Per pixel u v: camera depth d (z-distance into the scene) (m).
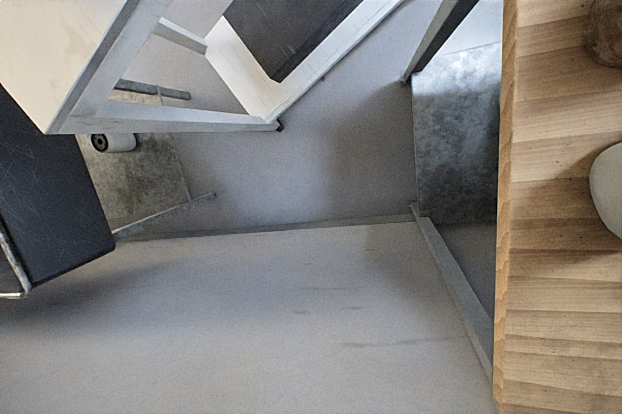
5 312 0.889
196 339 0.596
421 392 0.396
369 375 0.438
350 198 1.222
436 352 0.459
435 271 0.703
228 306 0.704
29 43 0.314
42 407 0.484
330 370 0.459
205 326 0.637
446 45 0.966
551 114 0.237
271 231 1.262
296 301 0.675
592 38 0.207
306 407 0.403
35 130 0.657
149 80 1.297
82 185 0.750
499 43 0.757
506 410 0.335
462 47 0.956
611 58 0.204
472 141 0.845
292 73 0.919
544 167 0.250
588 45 0.213
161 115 0.510
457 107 0.828
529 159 0.251
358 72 1.062
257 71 0.946
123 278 1.005
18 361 0.625
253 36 0.821
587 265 0.265
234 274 0.883
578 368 0.297
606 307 0.272
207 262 1.022
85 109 0.361
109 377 0.528
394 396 0.397
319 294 0.688
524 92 0.237
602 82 0.222
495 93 0.794
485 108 0.811
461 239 0.858
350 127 1.131
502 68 0.255
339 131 1.147
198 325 0.645
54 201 0.682
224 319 0.651
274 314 0.638
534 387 0.317
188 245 1.265
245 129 0.878
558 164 0.246
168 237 1.449
